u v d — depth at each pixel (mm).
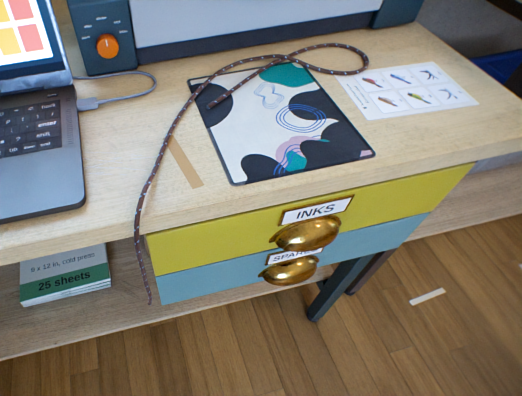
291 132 419
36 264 924
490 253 1178
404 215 497
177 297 536
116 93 480
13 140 414
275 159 394
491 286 1109
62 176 377
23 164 390
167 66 515
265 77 488
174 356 1017
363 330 1042
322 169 384
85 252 940
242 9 474
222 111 447
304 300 1104
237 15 478
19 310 894
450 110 435
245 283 557
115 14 440
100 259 926
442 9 1108
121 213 358
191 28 477
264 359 1004
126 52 482
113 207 363
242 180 377
